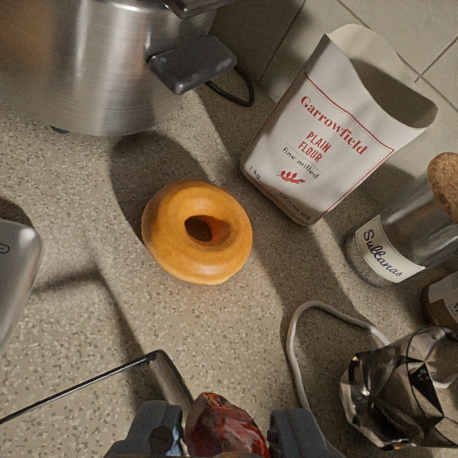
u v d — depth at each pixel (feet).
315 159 1.215
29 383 0.883
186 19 0.983
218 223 1.186
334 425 1.113
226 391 1.043
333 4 1.393
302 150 1.215
